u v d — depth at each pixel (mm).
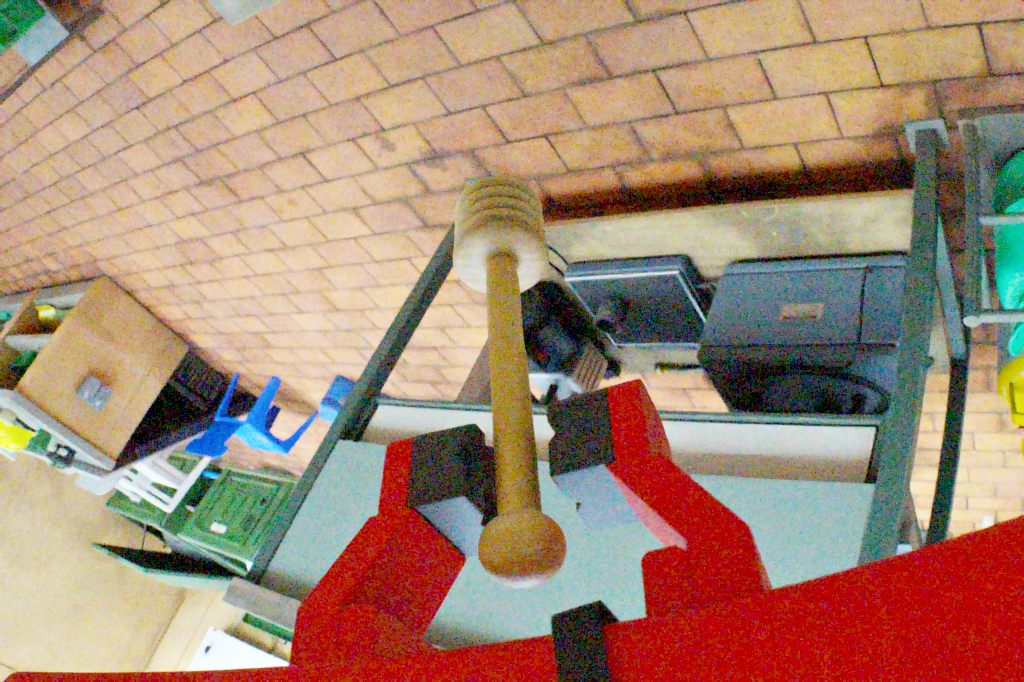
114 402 3467
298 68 1811
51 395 3207
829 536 930
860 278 1350
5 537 5678
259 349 3481
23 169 2836
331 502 1439
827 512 954
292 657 102
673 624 79
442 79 1692
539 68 1570
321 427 4112
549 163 1810
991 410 1947
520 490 116
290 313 3032
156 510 5798
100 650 6257
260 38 1757
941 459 1441
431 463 123
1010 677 57
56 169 2725
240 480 5660
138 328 3584
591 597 1045
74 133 2443
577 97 1604
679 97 1503
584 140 1705
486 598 1128
